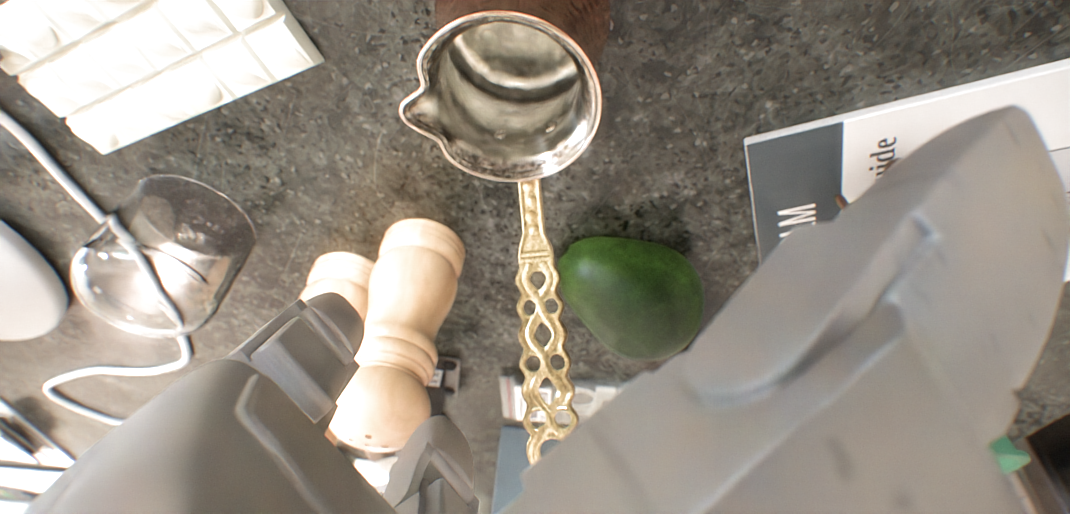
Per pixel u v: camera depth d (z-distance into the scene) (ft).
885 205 0.195
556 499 0.173
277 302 1.336
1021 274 0.191
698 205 0.987
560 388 0.664
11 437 2.050
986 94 0.764
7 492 2.528
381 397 0.820
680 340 1.011
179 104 0.900
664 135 0.885
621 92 0.836
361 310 1.113
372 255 1.173
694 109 0.846
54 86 0.896
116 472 0.192
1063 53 0.732
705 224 1.019
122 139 0.969
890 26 0.728
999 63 0.750
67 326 1.515
